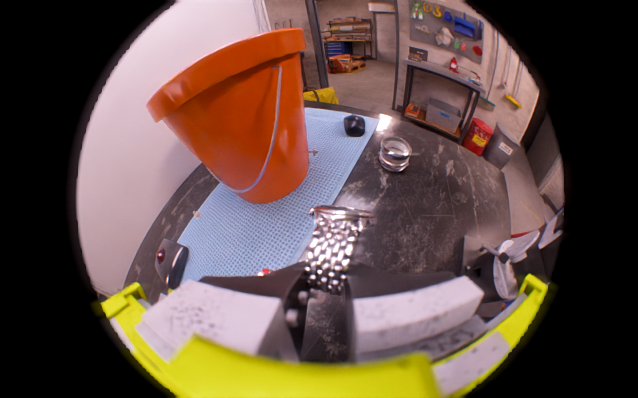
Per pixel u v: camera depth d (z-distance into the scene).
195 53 0.240
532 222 0.680
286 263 0.251
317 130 0.442
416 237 0.244
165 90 0.078
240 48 0.088
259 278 0.056
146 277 0.243
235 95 0.129
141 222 0.309
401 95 1.727
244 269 0.251
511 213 0.860
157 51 0.127
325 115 0.489
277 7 1.178
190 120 0.127
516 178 1.040
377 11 2.539
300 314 0.056
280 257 0.257
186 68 0.073
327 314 0.201
